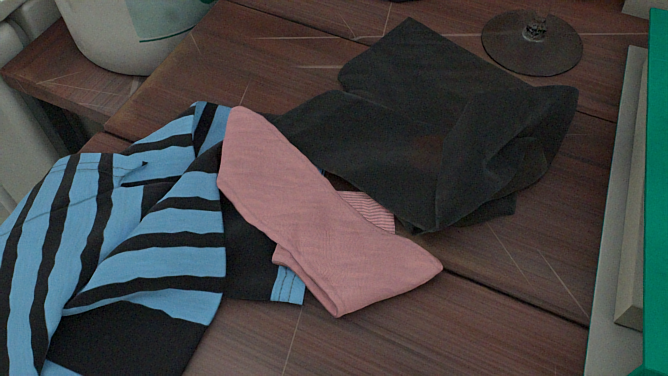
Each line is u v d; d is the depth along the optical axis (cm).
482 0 47.4
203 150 37.8
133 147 36.8
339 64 43.2
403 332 31.3
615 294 32.4
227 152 34.9
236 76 42.5
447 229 35.0
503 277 33.2
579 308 32.2
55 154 63.7
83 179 35.3
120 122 39.9
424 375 30.0
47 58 53.5
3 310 30.3
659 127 32.4
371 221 35.0
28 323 29.2
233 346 30.9
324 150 37.7
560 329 31.5
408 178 35.1
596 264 33.7
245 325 31.6
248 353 30.7
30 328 29.0
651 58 36.9
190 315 31.6
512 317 31.9
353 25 45.7
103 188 34.9
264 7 47.1
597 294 32.4
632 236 32.5
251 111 36.8
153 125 39.8
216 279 31.6
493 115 33.7
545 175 37.4
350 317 31.8
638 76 42.1
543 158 36.1
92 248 31.1
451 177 33.4
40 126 60.3
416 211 33.7
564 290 32.8
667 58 36.9
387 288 31.4
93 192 34.7
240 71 42.8
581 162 38.0
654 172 30.0
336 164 36.5
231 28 45.5
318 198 34.8
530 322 31.7
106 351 30.4
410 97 41.0
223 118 39.6
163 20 47.7
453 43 44.3
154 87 41.8
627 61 43.0
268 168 34.7
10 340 29.4
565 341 31.1
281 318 31.8
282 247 31.9
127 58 50.3
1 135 62.0
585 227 35.1
